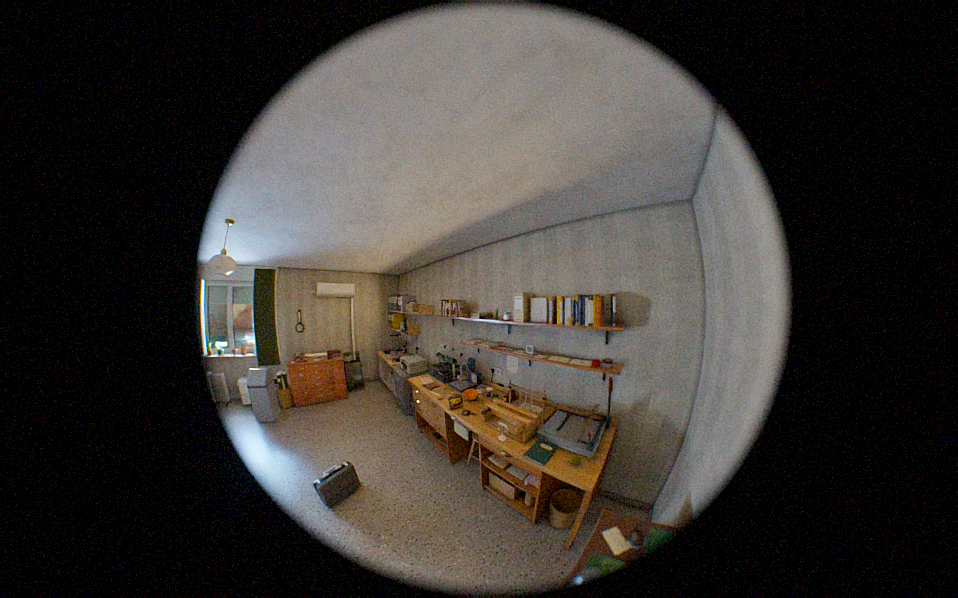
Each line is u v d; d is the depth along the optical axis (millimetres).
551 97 426
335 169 667
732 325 467
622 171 756
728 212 417
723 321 555
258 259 1700
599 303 1157
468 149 704
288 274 2490
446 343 2773
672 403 891
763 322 257
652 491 809
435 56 277
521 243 1845
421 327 3387
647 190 865
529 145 676
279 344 2306
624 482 994
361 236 1641
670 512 447
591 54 244
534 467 962
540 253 1695
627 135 521
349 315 3444
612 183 877
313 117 347
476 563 589
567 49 246
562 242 1541
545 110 485
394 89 361
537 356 1534
